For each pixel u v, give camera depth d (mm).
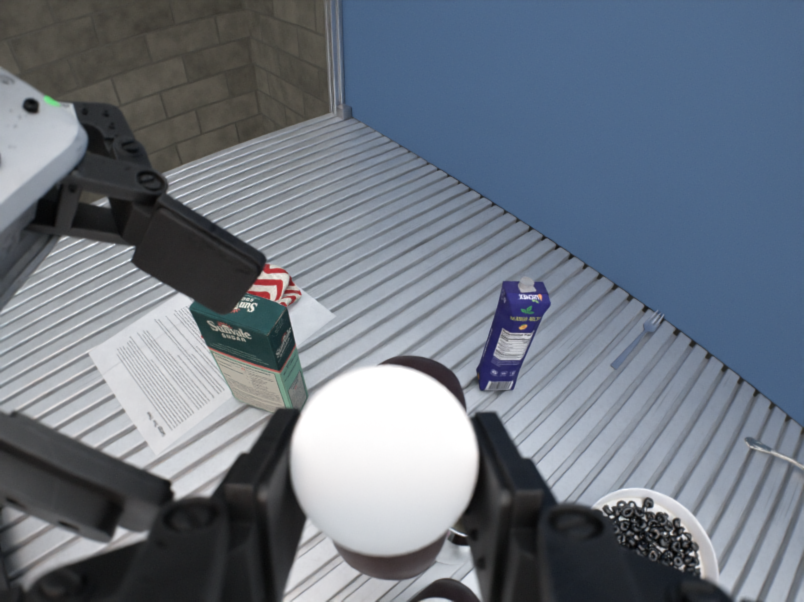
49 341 573
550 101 621
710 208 507
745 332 536
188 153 2065
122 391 526
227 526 66
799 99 365
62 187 112
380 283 680
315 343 606
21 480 71
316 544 422
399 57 820
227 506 71
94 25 1430
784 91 373
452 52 715
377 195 828
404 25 765
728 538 417
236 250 136
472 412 543
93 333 588
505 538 73
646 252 615
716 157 470
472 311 638
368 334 604
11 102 98
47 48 1362
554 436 522
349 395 93
